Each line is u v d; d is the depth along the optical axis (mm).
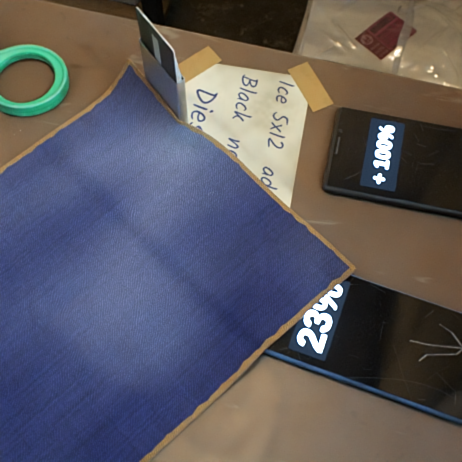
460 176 555
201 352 508
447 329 508
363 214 553
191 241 542
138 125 577
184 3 1589
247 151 574
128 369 505
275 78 601
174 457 484
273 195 557
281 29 1562
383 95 594
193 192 558
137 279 530
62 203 554
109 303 523
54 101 584
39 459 481
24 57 604
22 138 579
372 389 494
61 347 511
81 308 522
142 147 573
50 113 588
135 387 500
